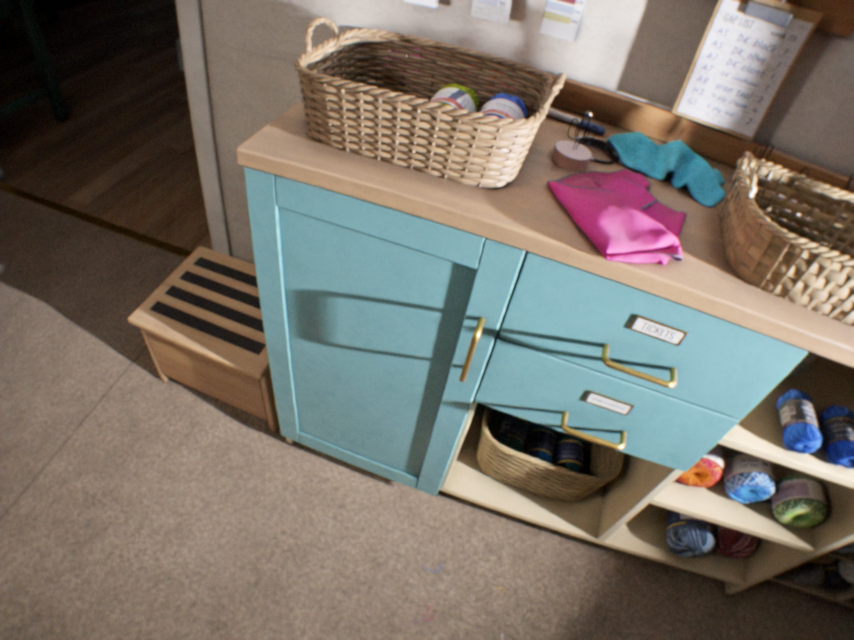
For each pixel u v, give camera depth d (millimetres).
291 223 786
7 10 1963
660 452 852
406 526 1250
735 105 795
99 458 1245
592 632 1100
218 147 1331
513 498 1242
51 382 1377
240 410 1419
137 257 1791
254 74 1141
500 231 654
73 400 1350
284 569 1133
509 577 1183
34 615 961
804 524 939
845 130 790
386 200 682
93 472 1215
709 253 672
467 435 1356
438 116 627
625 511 1073
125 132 2414
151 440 1309
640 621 1124
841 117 779
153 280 1721
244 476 1284
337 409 1117
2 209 1894
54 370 1407
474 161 665
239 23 1059
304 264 839
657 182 794
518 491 1257
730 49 740
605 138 881
